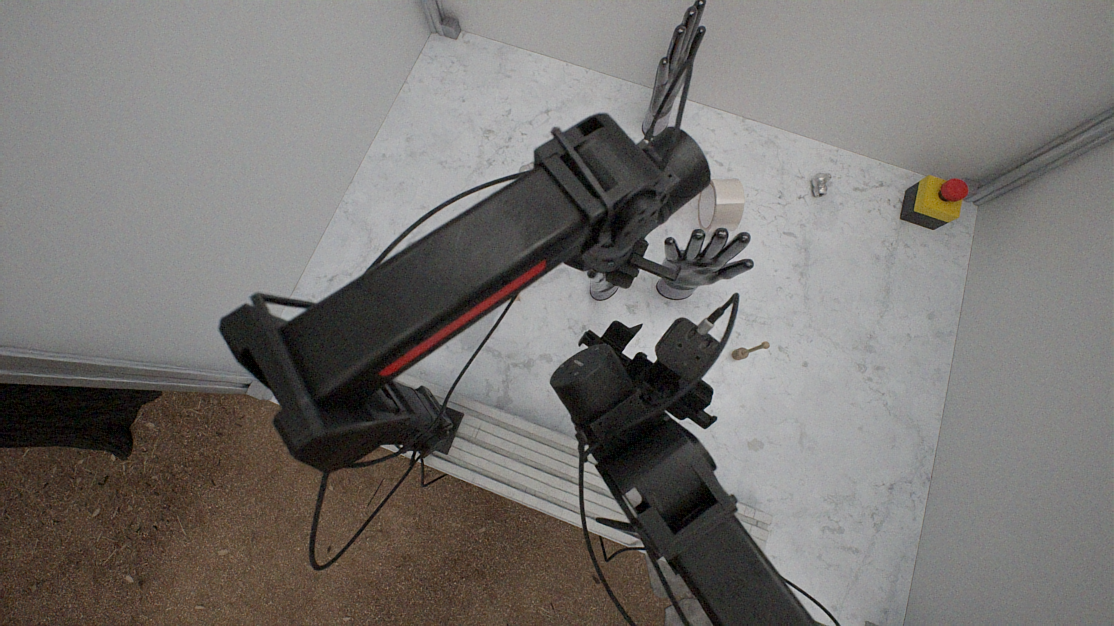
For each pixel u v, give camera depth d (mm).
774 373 697
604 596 1450
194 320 570
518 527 1499
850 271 734
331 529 1501
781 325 714
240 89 520
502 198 239
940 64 584
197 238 534
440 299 221
